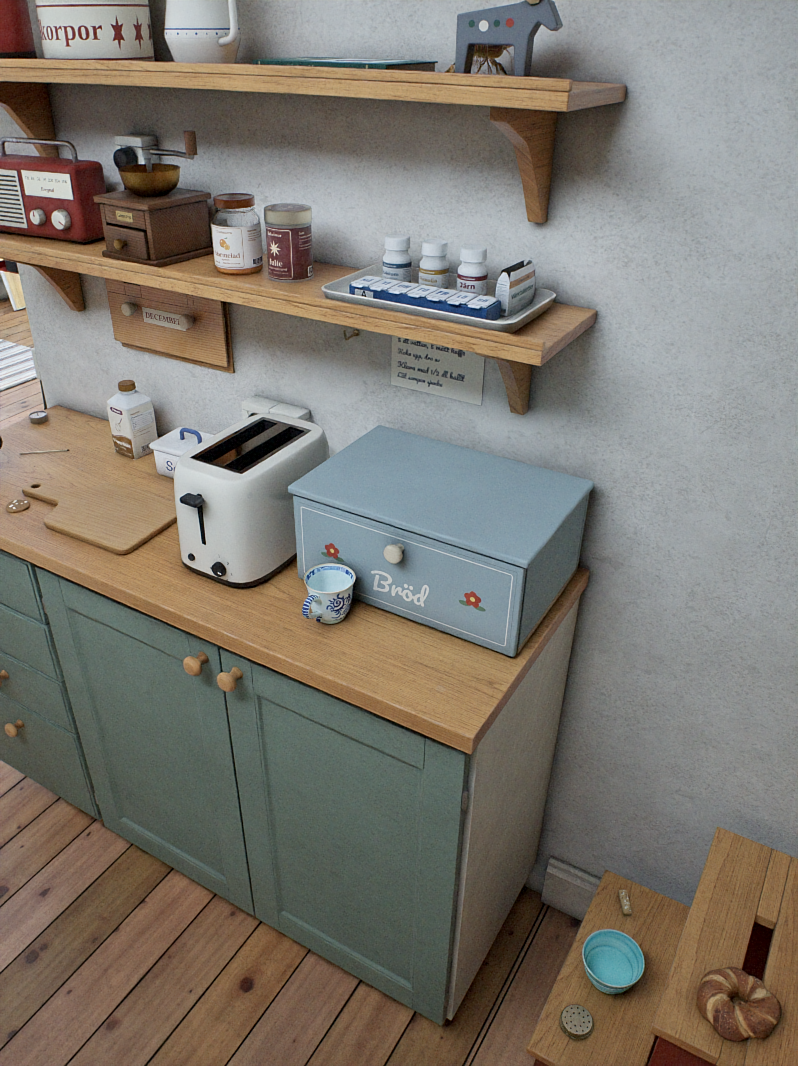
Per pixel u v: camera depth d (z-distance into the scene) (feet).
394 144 4.014
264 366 5.097
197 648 4.365
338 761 4.220
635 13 3.240
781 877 4.434
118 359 5.756
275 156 4.381
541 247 3.879
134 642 4.711
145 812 5.669
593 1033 4.464
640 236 3.629
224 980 5.465
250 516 4.135
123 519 4.830
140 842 5.892
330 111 4.103
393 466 4.301
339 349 4.748
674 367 3.817
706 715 4.602
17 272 6.075
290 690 4.113
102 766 5.632
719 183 3.371
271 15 4.024
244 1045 5.108
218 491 4.066
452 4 3.576
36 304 5.942
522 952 5.670
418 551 3.874
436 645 3.981
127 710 5.125
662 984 4.702
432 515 3.888
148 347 5.441
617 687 4.833
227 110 4.400
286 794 4.621
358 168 4.170
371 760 4.074
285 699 4.170
